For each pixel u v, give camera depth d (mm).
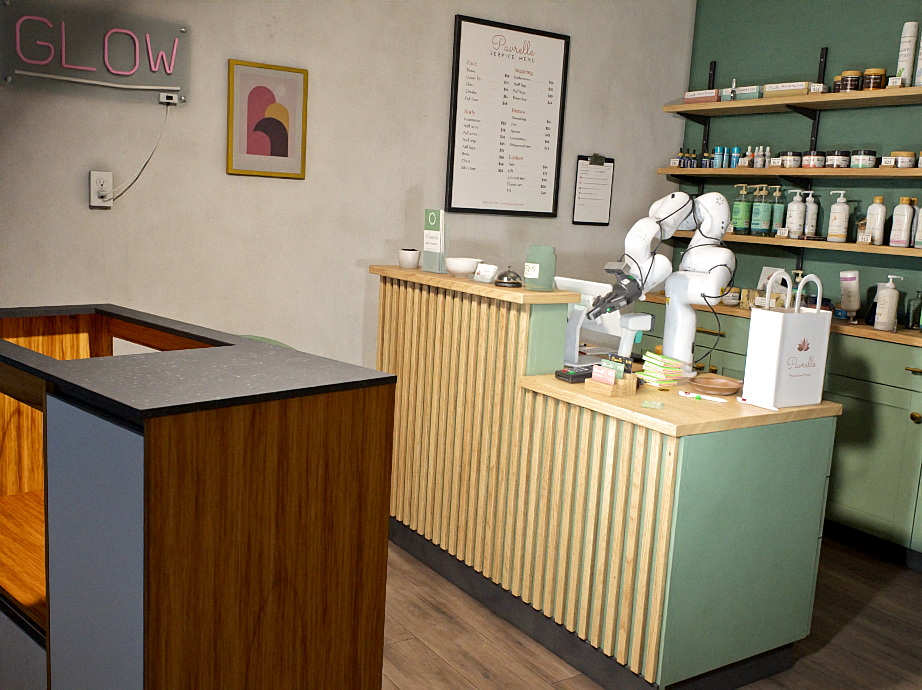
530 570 2626
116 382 1505
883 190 3670
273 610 1577
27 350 1740
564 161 4146
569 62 4070
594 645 2400
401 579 3000
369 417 1673
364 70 3530
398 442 3258
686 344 2734
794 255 4030
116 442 1427
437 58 3698
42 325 2346
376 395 1678
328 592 1665
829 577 3224
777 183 4089
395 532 3298
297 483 1573
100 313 2365
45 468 1627
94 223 3078
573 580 2461
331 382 1603
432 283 2938
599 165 4247
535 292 2599
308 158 3463
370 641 1765
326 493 1625
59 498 1595
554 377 2612
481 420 2817
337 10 3430
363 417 1663
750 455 2277
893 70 3614
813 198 3838
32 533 2106
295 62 3373
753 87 3945
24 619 1753
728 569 2303
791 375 2370
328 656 1689
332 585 1669
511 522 2689
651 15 4290
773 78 4084
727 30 4286
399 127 3655
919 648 2718
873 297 3725
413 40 3625
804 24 3941
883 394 3353
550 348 2645
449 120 3773
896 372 3307
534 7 3918
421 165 3739
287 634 1608
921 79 3314
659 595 2195
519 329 2643
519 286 2721
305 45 3383
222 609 1498
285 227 3457
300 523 1591
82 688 1590
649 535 2214
